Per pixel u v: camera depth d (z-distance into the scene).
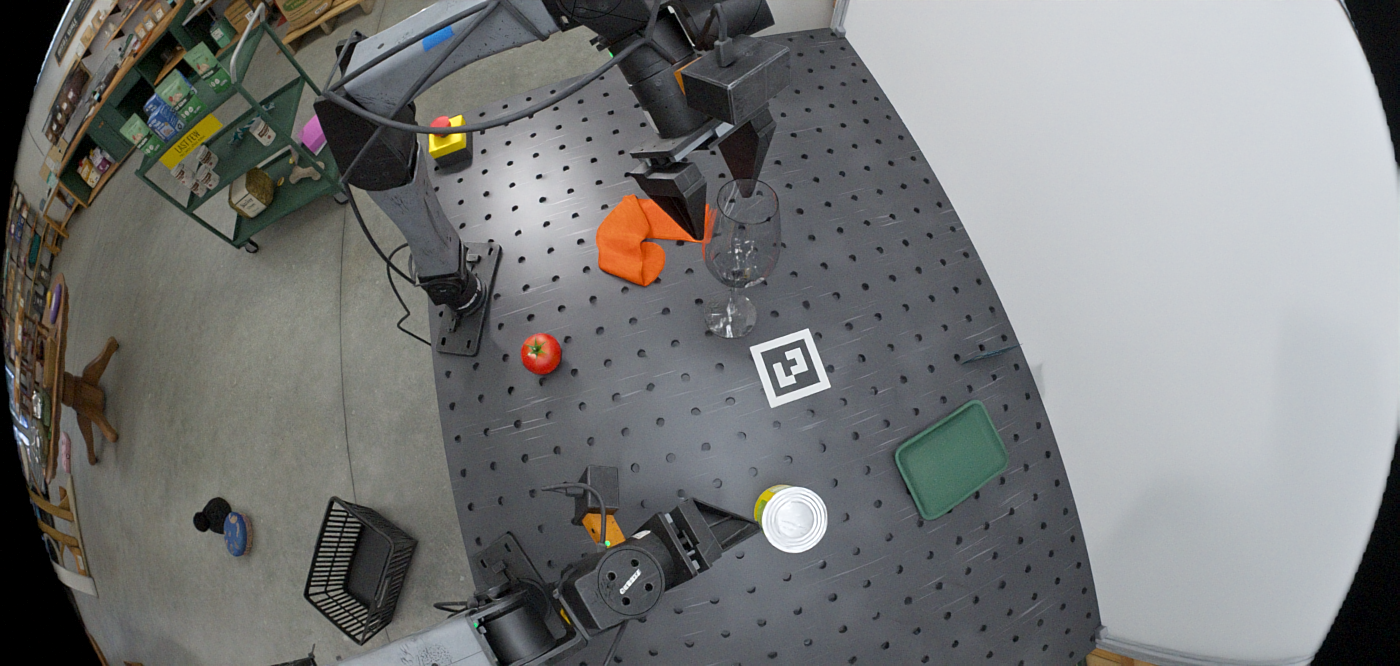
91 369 1.271
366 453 1.460
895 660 0.511
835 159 0.789
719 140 0.373
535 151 0.800
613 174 0.779
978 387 0.647
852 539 0.577
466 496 0.596
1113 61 0.354
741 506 0.597
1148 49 0.302
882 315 0.689
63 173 1.470
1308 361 0.182
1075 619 0.504
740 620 0.541
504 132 0.819
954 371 0.657
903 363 0.663
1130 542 0.449
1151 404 0.414
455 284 0.577
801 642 0.528
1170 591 0.357
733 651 0.526
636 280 0.697
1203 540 0.315
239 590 1.188
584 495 0.441
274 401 1.514
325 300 1.678
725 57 0.287
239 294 1.694
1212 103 0.250
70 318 1.637
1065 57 0.420
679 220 0.445
